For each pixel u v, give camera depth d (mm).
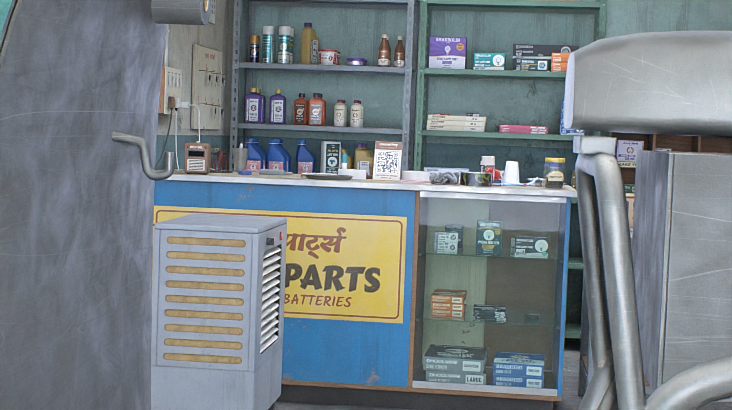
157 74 1236
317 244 4955
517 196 4853
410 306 4926
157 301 4013
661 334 921
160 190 5018
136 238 1210
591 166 934
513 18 6798
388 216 4916
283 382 5003
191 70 5939
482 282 5416
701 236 914
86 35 1000
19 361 931
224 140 6698
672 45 931
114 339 1143
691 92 908
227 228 3973
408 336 4934
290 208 4960
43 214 962
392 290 4930
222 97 6607
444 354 5085
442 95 6866
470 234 5410
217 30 6429
